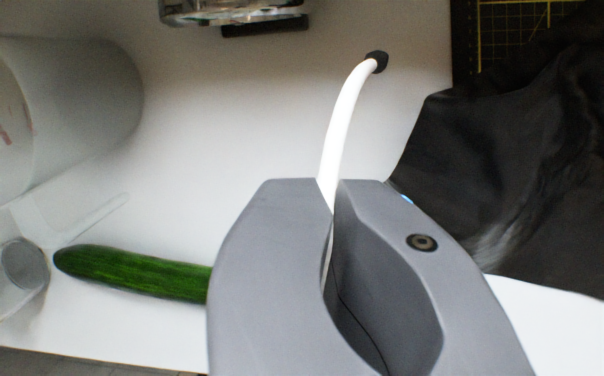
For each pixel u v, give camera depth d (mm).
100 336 508
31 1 407
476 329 100
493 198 319
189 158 421
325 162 160
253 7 272
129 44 401
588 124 322
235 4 268
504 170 307
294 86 385
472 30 344
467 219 320
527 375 92
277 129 398
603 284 369
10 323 535
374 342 139
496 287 401
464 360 94
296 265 110
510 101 296
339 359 91
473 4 339
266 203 134
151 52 400
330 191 158
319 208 134
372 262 131
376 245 127
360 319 144
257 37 379
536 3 330
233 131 406
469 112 317
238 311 97
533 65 340
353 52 368
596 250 362
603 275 367
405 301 119
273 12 282
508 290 400
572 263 371
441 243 124
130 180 440
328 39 369
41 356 1378
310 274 108
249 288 103
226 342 91
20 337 538
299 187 144
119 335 501
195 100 404
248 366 87
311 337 94
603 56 278
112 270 431
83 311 502
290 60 379
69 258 443
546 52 335
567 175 349
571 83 303
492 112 304
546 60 337
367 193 145
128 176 439
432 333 105
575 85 305
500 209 315
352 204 139
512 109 296
